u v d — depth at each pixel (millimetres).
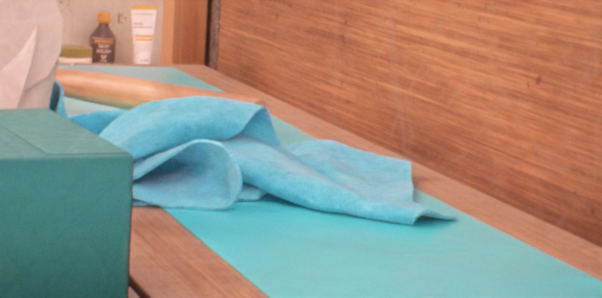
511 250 809
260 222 839
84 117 962
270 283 713
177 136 912
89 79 1155
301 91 1298
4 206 620
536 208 921
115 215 642
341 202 865
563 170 891
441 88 1043
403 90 1101
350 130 1196
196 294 690
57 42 804
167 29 1533
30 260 629
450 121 1030
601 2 851
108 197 639
